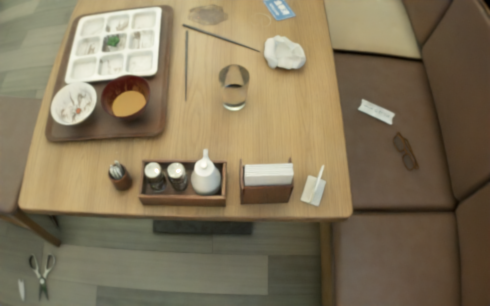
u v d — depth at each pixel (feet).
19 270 4.788
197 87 3.130
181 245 5.012
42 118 3.015
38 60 6.254
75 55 3.172
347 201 2.761
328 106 3.075
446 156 3.983
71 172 2.824
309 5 3.541
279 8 3.502
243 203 2.726
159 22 3.310
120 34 3.278
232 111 3.043
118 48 3.254
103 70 3.157
